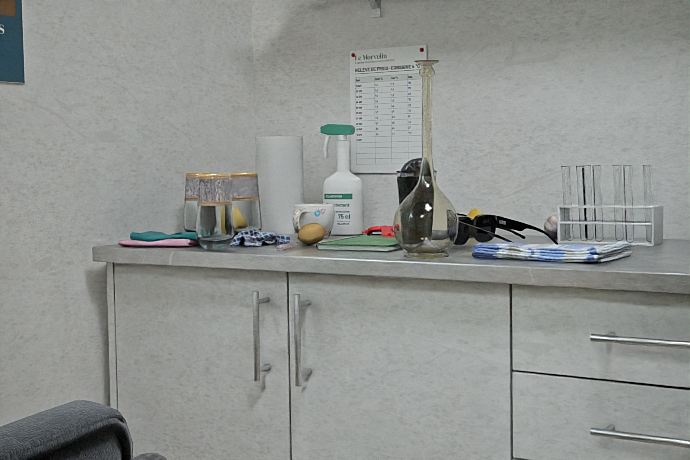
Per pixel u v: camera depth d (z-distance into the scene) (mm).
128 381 2133
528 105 2243
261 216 2406
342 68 2489
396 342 1786
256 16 2616
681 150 2077
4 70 1956
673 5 2067
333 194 2325
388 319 1792
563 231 2049
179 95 2391
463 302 1713
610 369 1587
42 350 2057
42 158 2046
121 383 2144
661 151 2098
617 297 1574
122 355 2137
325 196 2339
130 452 458
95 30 2161
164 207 2355
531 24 2228
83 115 2137
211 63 2488
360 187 2331
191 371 2040
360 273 1770
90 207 2159
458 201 2347
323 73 2519
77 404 441
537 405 1654
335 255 1838
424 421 1766
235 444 1992
